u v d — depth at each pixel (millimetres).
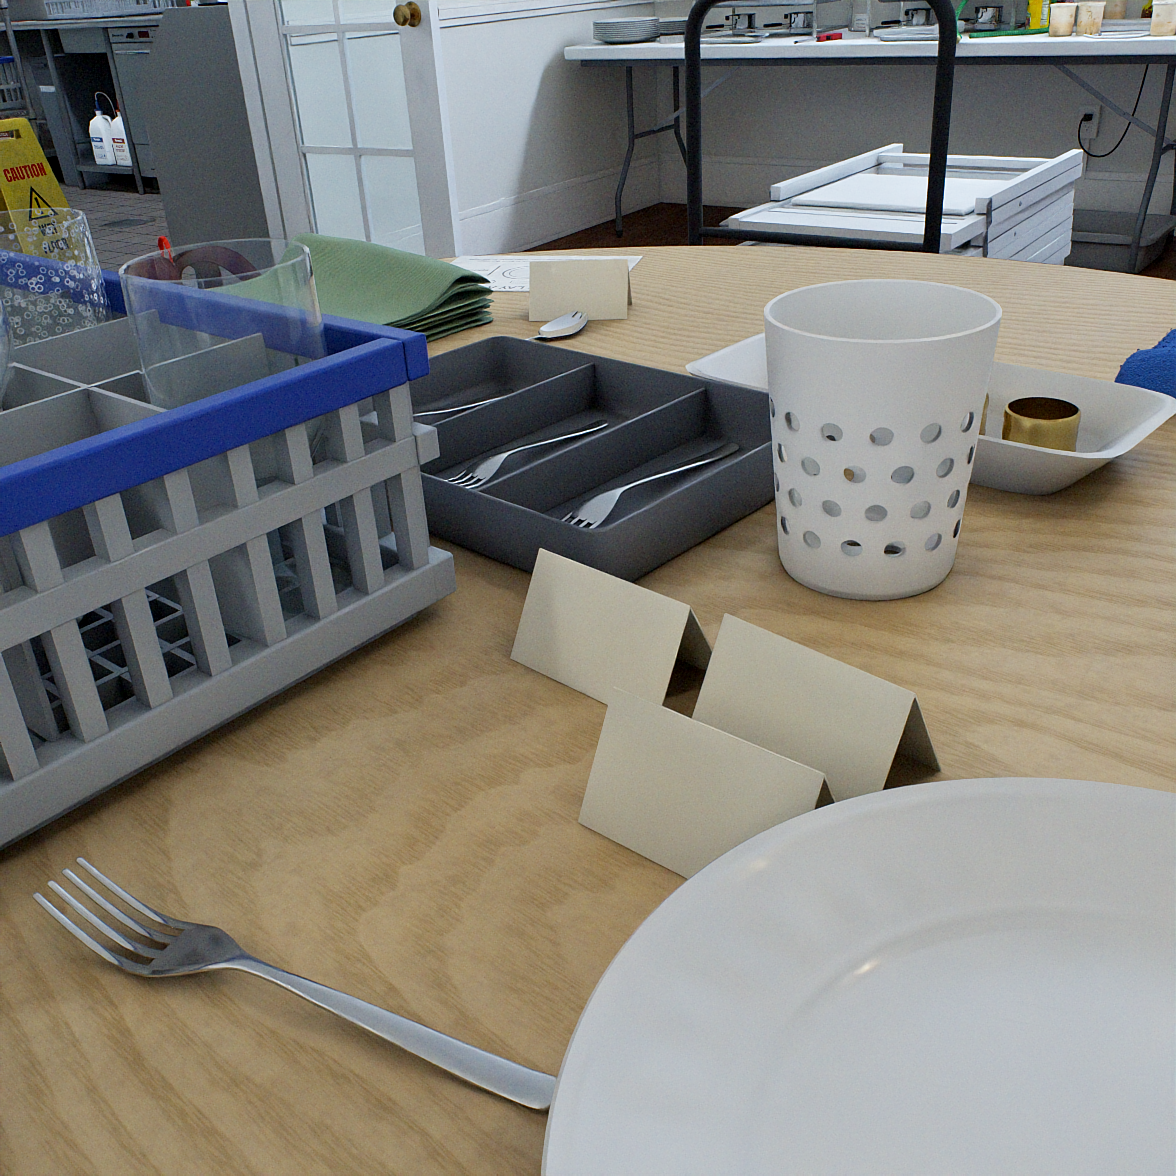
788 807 394
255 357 589
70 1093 350
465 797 464
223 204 4124
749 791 403
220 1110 342
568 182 4998
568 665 531
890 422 530
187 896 423
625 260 1059
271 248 4079
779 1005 312
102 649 552
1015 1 3941
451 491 645
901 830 358
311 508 506
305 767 488
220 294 616
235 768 490
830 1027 309
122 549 442
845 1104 289
